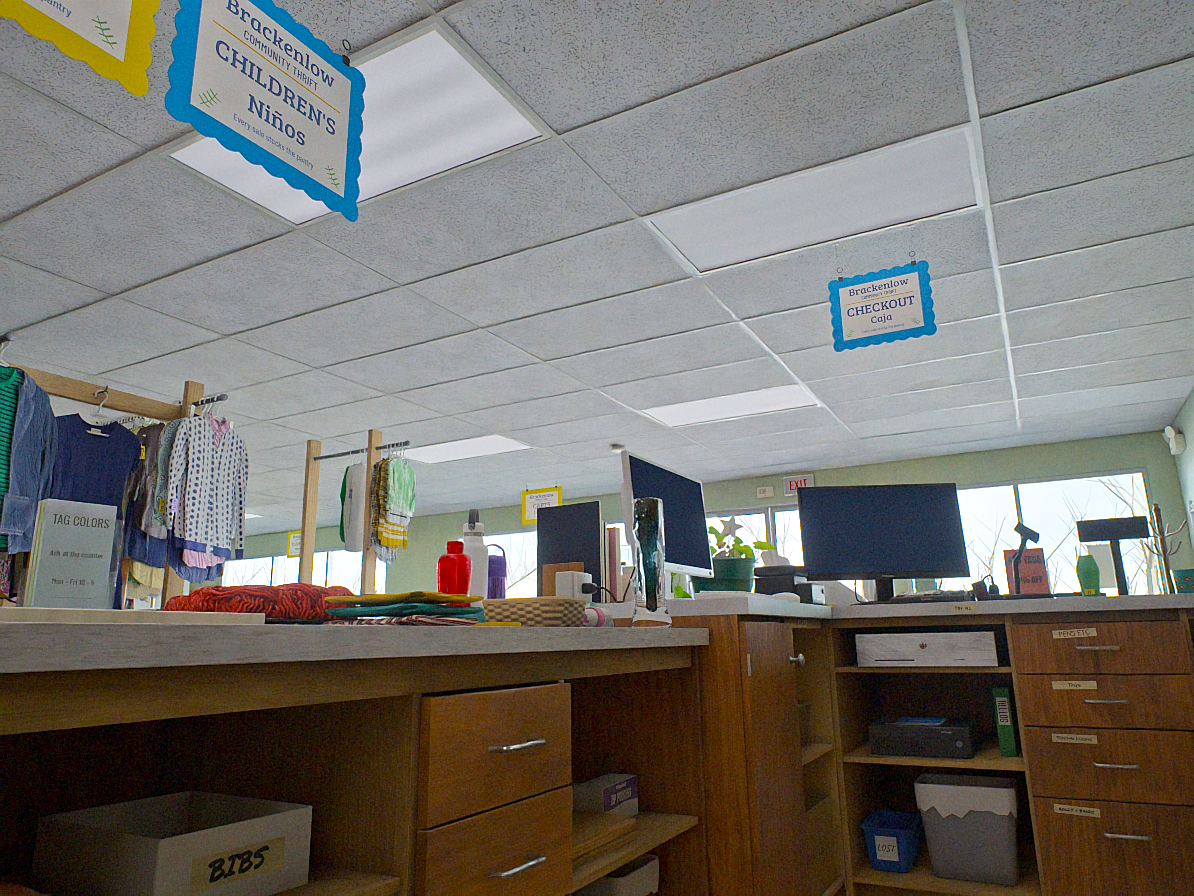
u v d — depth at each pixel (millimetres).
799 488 2956
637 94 2443
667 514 2369
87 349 4414
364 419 5896
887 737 2557
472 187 2925
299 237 3256
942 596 2495
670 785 1887
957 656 2449
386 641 991
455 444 6718
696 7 2111
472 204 3037
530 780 1236
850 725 2719
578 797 1756
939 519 2894
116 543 3624
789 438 6726
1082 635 2301
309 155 1654
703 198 3031
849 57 2305
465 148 2701
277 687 893
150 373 4822
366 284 3694
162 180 2841
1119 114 2585
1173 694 2176
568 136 2636
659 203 3059
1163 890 2105
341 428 6130
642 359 4756
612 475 8073
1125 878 2147
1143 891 2124
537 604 1426
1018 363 4967
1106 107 2549
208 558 3852
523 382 5131
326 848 1084
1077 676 2288
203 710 812
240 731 1206
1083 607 2305
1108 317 4261
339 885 988
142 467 3963
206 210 3041
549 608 1418
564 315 4092
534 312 4047
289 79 1633
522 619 1439
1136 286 3886
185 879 871
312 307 3932
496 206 3054
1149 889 2119
